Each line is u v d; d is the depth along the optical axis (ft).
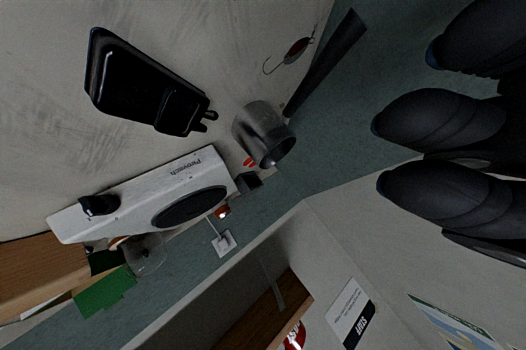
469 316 0.879
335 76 0.763
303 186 1.866
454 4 0.392
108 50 0.273
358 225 1.326
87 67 0.311
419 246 0.904
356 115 0.783
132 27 0.307
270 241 1.782
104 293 1.106
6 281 0.487
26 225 0.535
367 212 1.131
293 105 0.558
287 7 0.466
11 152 0.351
